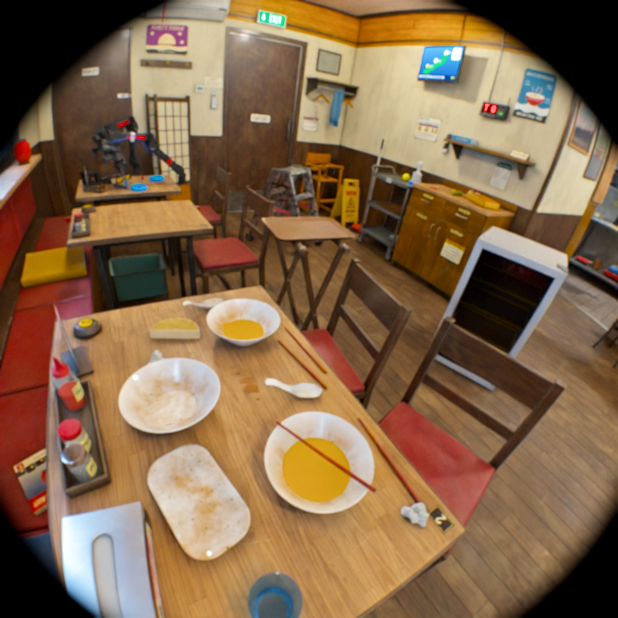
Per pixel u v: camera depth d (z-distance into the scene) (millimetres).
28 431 848
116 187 2063
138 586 372
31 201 1977
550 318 2884
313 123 3843
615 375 2258
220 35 2773
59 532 452
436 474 931
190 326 902
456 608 963
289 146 3939
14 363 1043
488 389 1939
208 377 715
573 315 3033
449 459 980
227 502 545
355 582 473
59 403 644
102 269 1497
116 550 403
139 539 423
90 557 386
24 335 1167
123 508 454
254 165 3861
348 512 569
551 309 3055
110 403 684
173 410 677
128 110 2793
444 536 548
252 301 979
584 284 3902
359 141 3887
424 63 2685
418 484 632
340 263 3179
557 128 2027
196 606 414
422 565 503
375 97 3476
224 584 447
